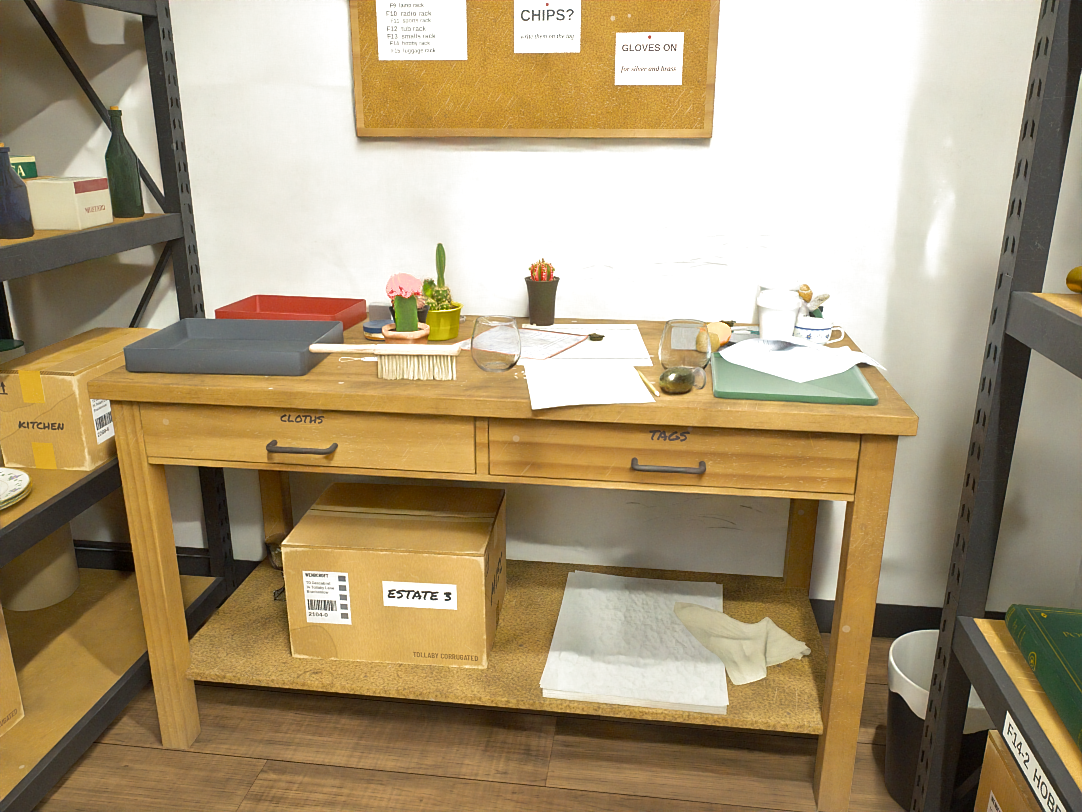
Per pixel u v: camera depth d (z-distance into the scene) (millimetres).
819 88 1972
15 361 1908
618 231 2127
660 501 2326
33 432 1880
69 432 1868
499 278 2201
